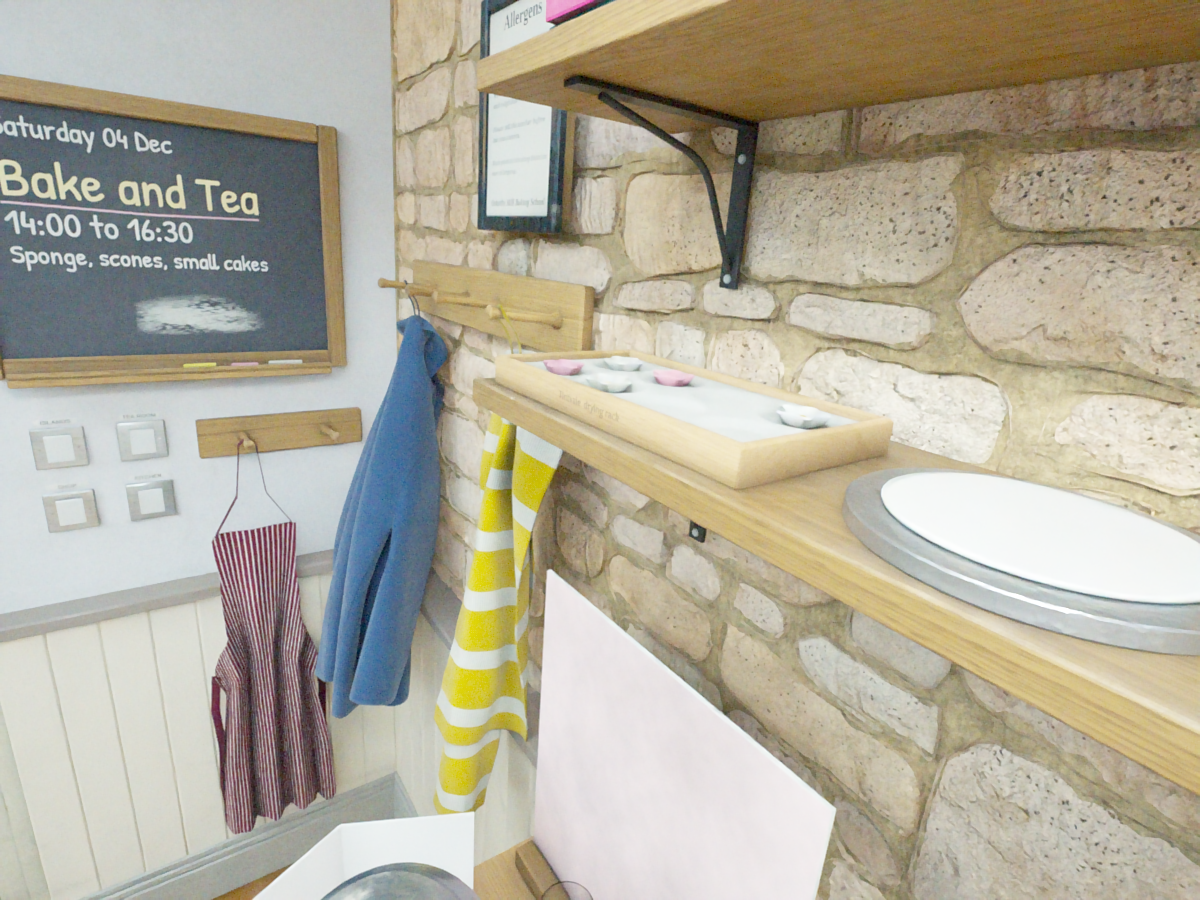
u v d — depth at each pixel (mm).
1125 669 244
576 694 769
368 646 1284
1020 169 465
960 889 564
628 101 560
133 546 1419
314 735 1715
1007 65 405
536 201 936
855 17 348
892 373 563
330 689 1753
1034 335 467
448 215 1305
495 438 993
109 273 1253
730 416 500
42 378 1184
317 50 1361
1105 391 437
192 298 1345
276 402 1510
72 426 1291
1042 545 316
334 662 1387
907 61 414
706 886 605
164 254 1296
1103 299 428
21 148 1132
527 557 983
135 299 1289
